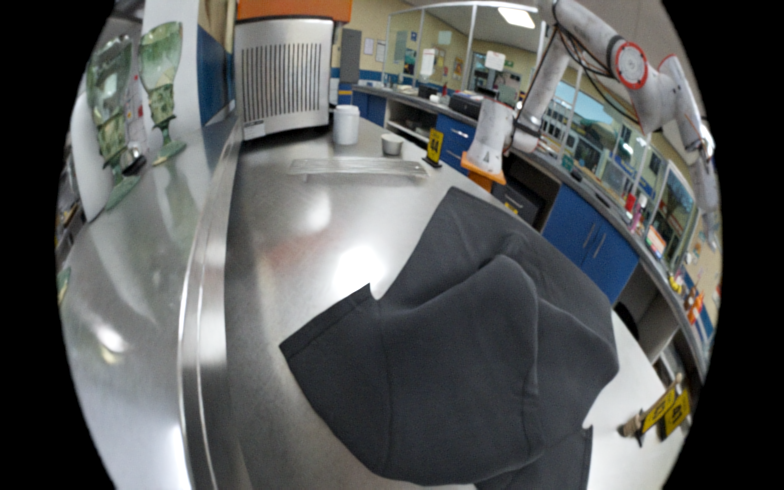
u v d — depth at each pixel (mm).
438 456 112
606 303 243
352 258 253
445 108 1639
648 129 123
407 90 2253
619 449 67
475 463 103
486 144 639
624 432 77
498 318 174
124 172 107
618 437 79
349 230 291
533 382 142
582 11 151
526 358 155
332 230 286
